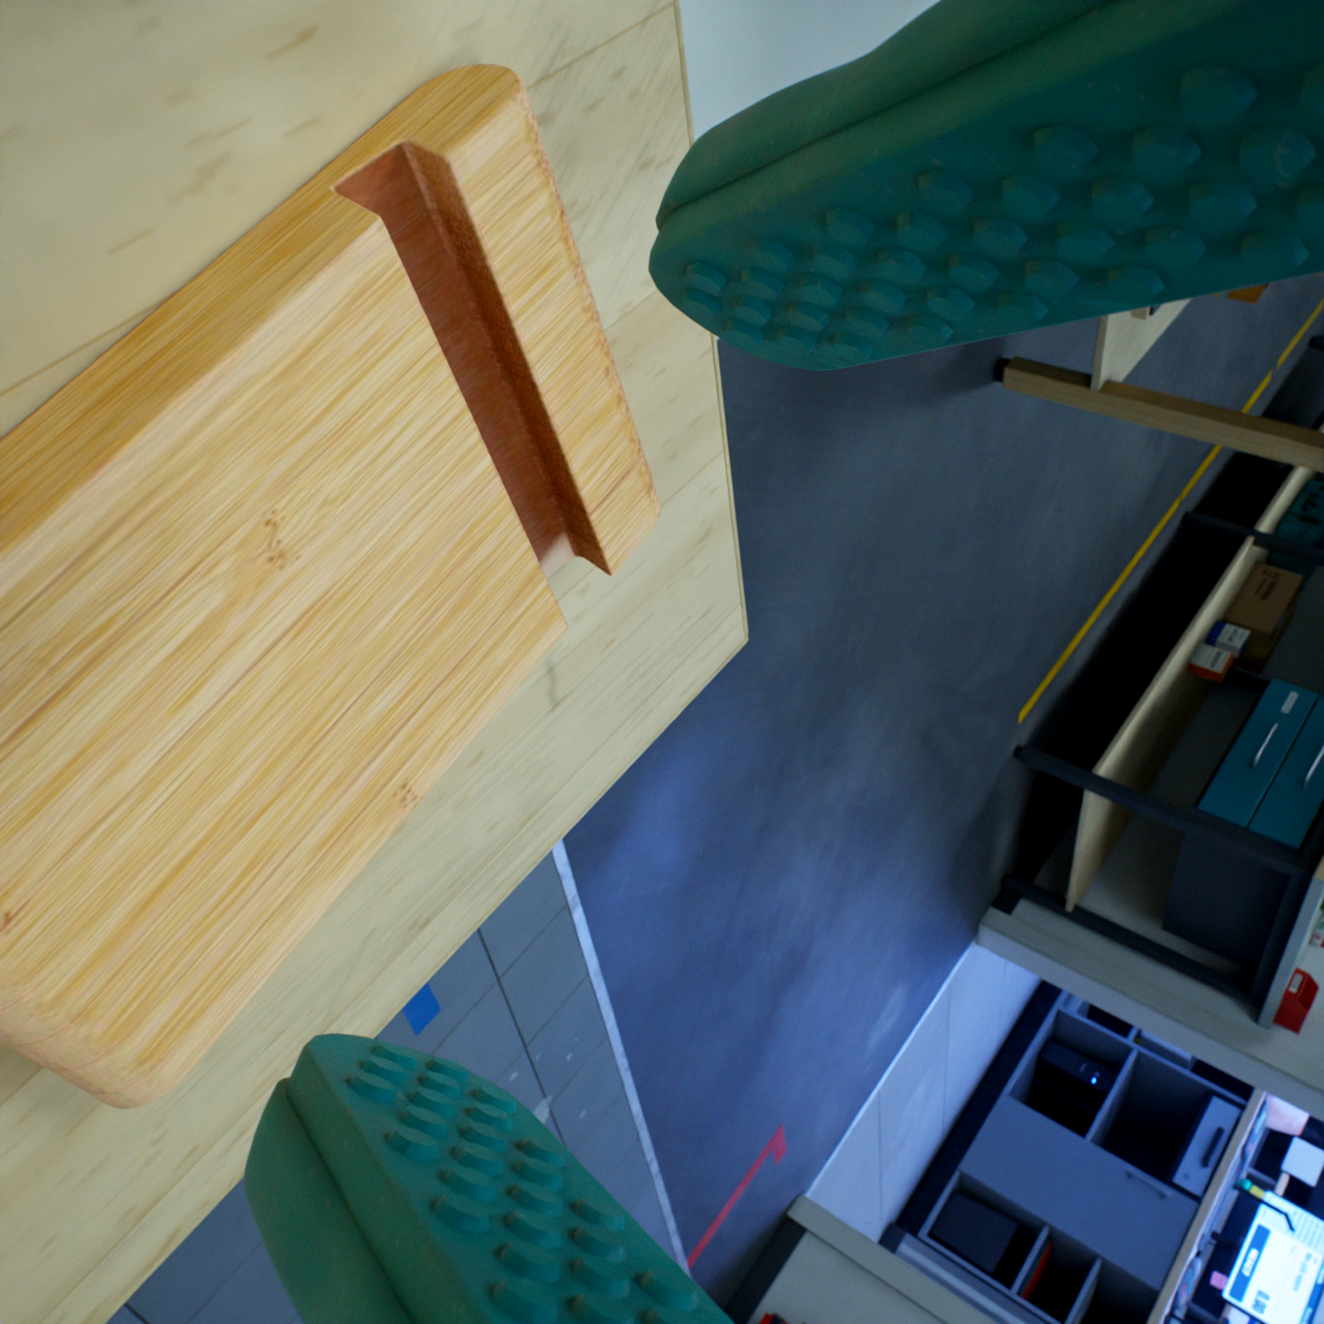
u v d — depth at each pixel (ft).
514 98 0.541
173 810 0.530
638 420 0.784
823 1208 11.907
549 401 0.627
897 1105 13.830
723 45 1.227
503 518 0.630
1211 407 7.963
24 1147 0.604
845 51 1.395
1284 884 11.688
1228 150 0.185
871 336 0.286
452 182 0.533
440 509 0.592
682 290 0.310
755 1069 9.813
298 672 0.558
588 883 6.714
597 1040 7.464
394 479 0.562
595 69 0.649
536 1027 6.823
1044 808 14.362
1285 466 18.589
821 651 8.027
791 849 8.810
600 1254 0.220
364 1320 0.201
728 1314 11.358
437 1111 0.263
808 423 6.831
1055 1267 16.083
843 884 9.920
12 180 0.445
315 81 0.524
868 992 11.478
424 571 0.599
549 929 6.564
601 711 0.870
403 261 0.569
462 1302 0.184
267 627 0.535
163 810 0.526
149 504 0.469
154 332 0.491
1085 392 8.289
